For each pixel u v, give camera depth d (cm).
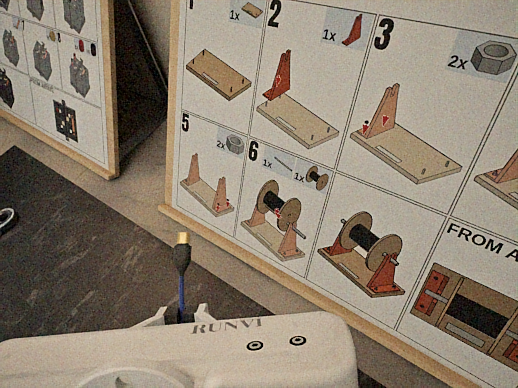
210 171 43.0
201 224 47.0
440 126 27.2
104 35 46.5
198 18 37.0
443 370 32.7
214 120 40.1
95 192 55.5
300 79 32.6
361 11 27.8
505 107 24.5
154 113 64.9
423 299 32.4
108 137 53.3
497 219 26.9
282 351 17.1
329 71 30.8
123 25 58.0
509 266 27.5
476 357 31.2
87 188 56.3
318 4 29.6
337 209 34.6
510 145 25.0
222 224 44.8
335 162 33.2
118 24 58.6
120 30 59.6
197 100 40.7
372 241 33.5
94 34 47.5
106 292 44.9
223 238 45.1
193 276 44.2
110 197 54.4
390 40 27.3
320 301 38.1
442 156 27.8
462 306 30.5
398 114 28.7
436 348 33.2
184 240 25.8
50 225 53.0
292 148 35.4
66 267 48.1
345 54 29.6
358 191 32.8
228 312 40.9
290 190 37.1
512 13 22.8
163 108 64.8
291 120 34.5
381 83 28.7
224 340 18.3
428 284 31.7
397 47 27.2
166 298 43.1
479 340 30.6
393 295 34.0
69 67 53.3
